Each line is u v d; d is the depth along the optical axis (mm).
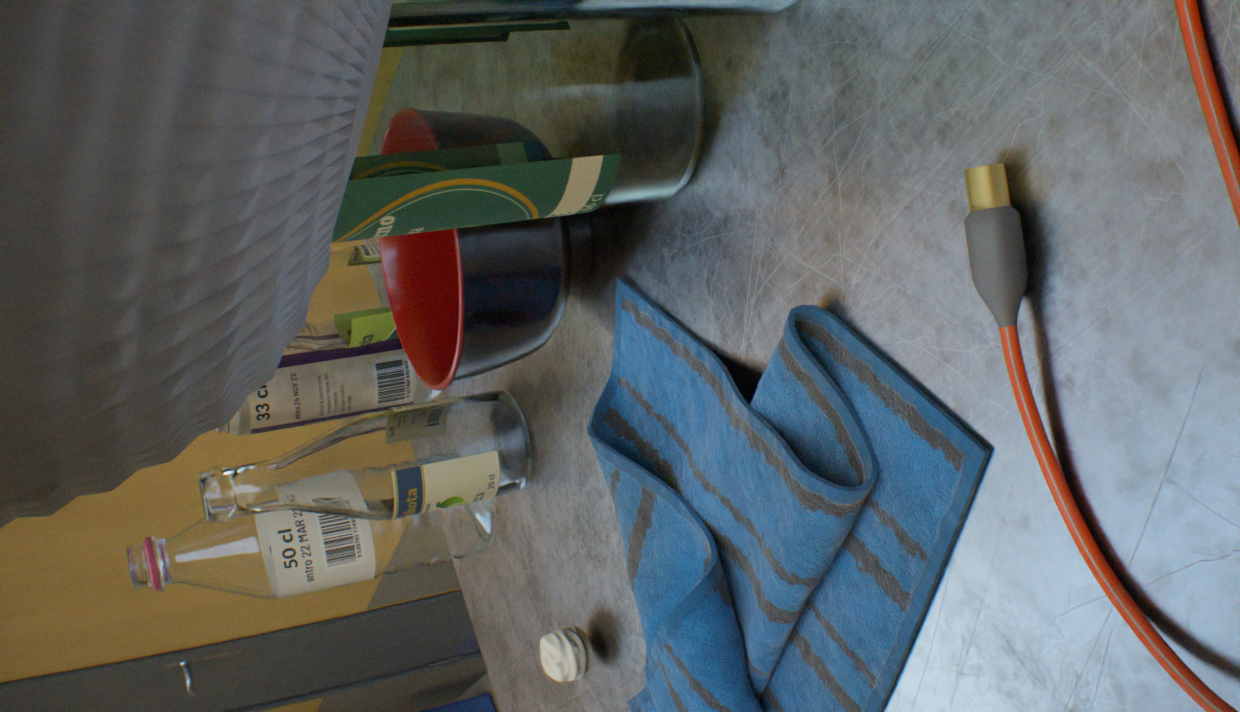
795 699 356
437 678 3505
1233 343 198
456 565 721
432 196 329
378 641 2588
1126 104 216
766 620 344
